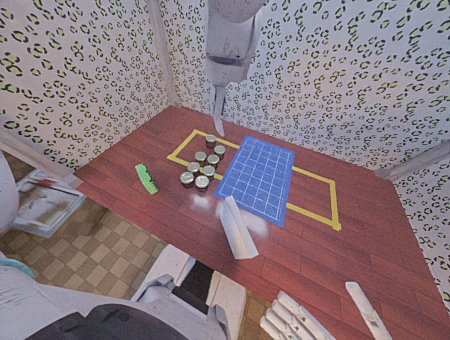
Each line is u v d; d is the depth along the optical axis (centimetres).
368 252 48.1
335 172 69.9
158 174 60.2
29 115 40.9
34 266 93.7
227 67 27.5
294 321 21.1
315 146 76.8
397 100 50.3
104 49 51.0
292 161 71.6
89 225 104.4
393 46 42.2
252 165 67.6
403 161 64.0
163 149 69.4
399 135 57.6
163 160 65.1
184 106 95.5
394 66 44.9
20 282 8.1
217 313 33.3
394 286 42.8
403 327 37.3
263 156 72.0
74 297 9.5
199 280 52.6
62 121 48.1
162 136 75.2
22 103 39.0
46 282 89.4
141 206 51.1
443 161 54.1
